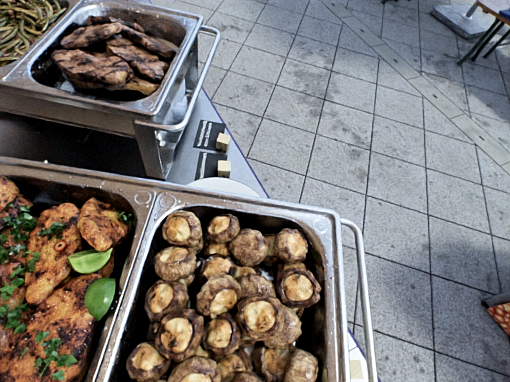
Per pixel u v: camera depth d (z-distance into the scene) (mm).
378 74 2583
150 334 368
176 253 385
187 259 378
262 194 727
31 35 639
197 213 452
